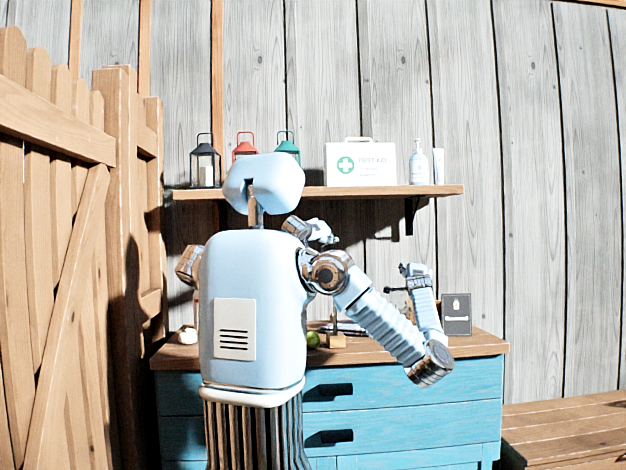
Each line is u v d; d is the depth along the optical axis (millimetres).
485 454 1523
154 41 1977
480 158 2074
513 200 2081
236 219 2013
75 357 1119
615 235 2124
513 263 2085
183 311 2006
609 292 2127
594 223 2115
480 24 2065
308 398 1482
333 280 1111
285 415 1117
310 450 1485
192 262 1268
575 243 2103
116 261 1391
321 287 1125
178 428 1458
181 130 1992
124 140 1425
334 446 1490
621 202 2123
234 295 1122
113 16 1963
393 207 2053
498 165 2080
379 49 2038
